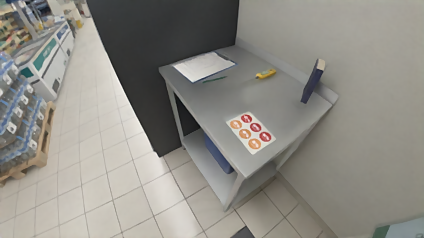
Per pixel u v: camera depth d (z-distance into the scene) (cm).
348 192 69.8
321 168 83.5
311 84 56.2
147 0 61.0
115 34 63.3
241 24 94.3
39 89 188.3
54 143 159.6
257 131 54.2
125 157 148.6
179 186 129.1
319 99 65.4
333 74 58.7
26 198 110.7
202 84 74.1
